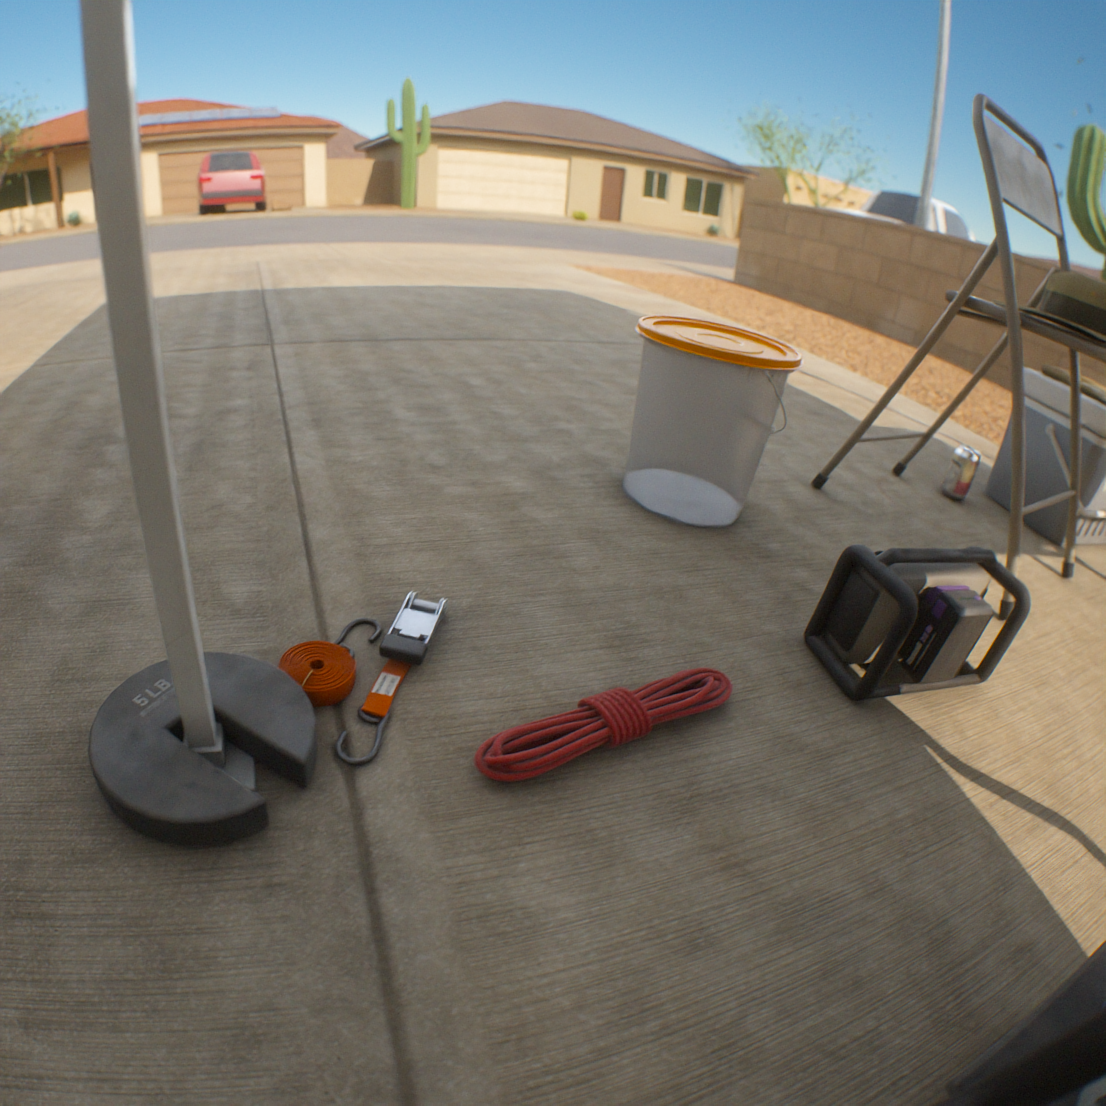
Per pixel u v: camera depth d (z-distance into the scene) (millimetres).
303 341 1949
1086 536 842
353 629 734
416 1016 367
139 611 768
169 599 457
